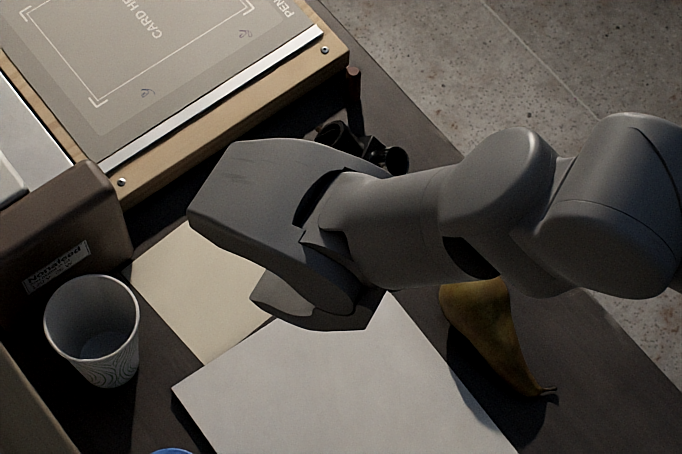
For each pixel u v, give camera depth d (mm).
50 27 1370
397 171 1313
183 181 1332
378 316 1265
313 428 1219
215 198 838
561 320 1273
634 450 1221
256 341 1254
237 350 1250
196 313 1274
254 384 1236
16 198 1167
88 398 1239
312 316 849
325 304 826
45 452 369
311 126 1359
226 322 1270
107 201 1174
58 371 1249
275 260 809
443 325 1271
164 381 1246
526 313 1276
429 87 2305
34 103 1334
